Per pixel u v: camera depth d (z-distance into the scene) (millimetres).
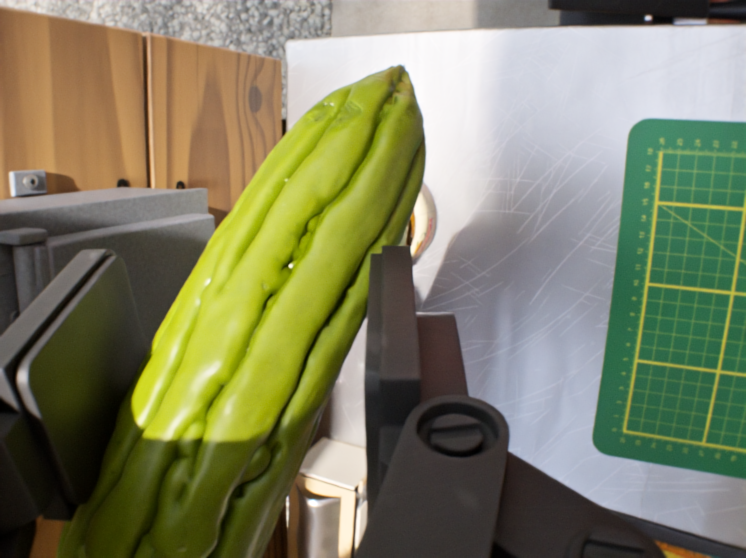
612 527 59
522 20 1163
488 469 62
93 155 287
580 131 350
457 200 394
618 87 335
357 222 109
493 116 372
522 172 371
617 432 374
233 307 101
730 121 310
